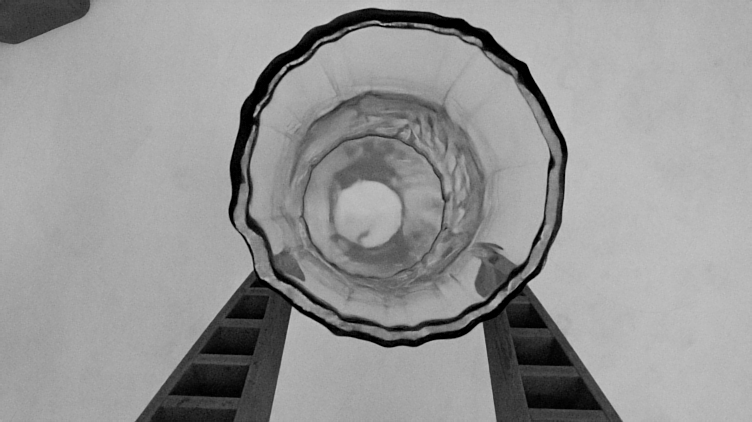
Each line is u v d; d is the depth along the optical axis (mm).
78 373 323
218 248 325
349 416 325
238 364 128
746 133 332
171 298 324
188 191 326
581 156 330
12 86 325
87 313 323
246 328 138
